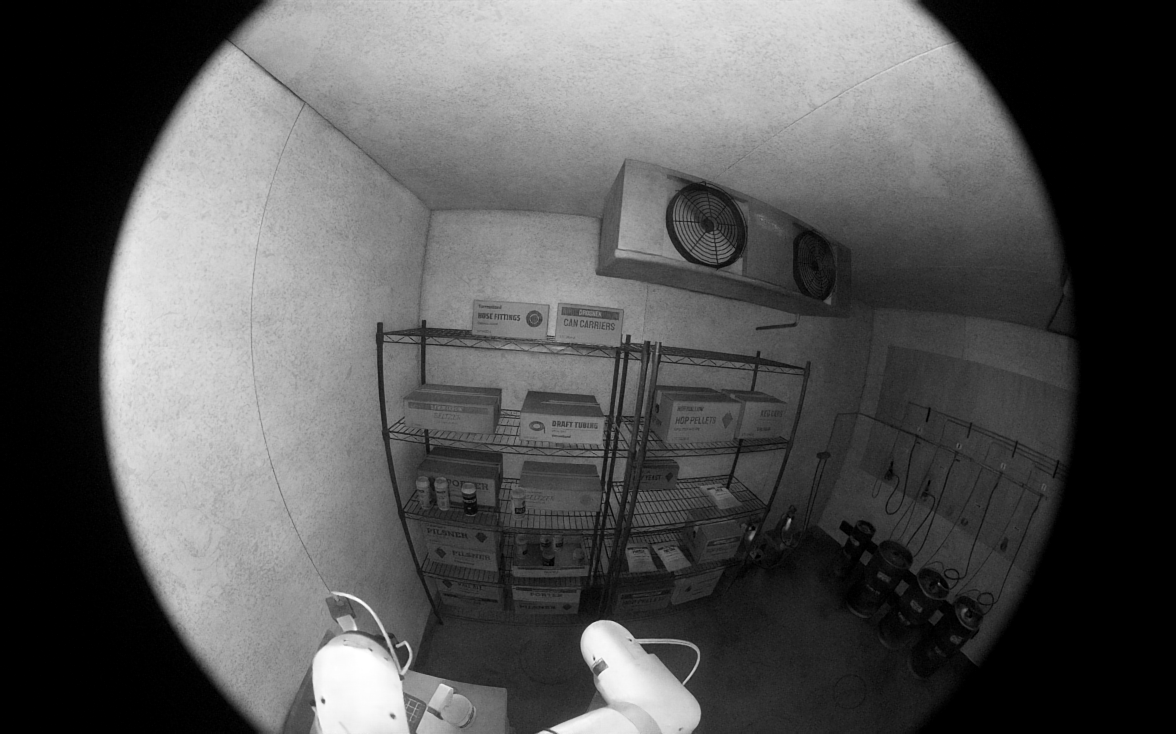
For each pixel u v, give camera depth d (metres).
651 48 0.292
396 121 0.464
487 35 0.251
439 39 0.230
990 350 0.532
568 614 1.510
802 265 0.856
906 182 0.324
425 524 1.155
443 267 1.300
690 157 0.681
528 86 0.427
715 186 0.761
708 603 1.458
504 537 1.628
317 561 0.456
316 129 0.316
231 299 0.242
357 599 0.209
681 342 1.548
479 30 0.234
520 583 1.304
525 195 1.107
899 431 1.423
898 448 1.402
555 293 1.409
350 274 0.703
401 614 0.851
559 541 1.471
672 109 0.477
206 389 0.185
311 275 0.513
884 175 0.365
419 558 1.217
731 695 0.763
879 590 0.917
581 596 1.690
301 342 0.512
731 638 1.220
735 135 0.515
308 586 0.373
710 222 0.804
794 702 0.537
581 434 1.124
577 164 0.820
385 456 1.015
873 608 0.897
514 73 0.378
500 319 1.050
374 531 0.836
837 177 0.500
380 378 0.917
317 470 0.564
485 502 1.233
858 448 1.875
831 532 1.937
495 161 0.793
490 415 1.097
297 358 0.499
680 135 0.580
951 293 0.681
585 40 0.287
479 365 1.419
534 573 1.258
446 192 1.022
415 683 0.375
